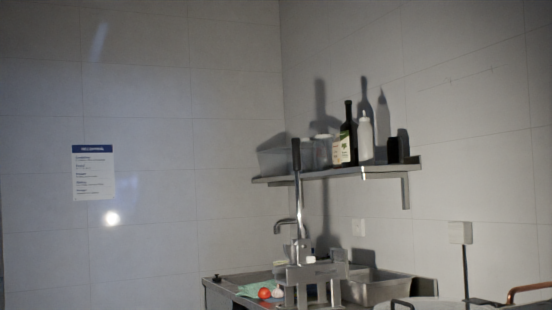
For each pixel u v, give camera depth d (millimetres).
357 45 2467
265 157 3186
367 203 2436
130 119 2863
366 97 2413
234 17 3141
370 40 2368
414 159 2094
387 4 2241
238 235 3093
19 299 2603
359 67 2458
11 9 2644
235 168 3103
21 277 2611
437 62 1969
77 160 2740
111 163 2810
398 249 2231
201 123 3029
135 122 2874
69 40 2751
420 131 2072
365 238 2462
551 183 1540
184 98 2993
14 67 2638
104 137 2803
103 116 2806
